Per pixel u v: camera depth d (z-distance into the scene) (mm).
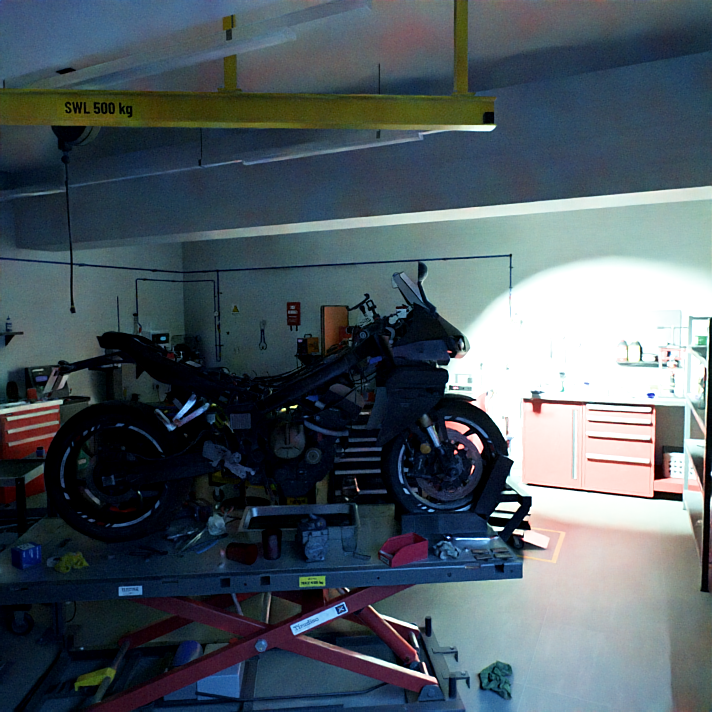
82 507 2538
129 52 3196
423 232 6548
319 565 2325
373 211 4211
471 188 3897
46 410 5523
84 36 1432
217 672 2555
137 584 2213
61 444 2485
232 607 3389
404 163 4086
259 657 2825
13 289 5890
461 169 3917
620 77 3473
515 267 6142
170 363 2460
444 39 3091
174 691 2518
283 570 2288
